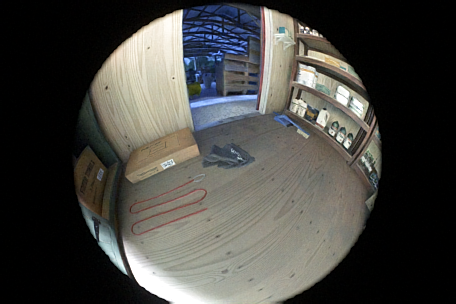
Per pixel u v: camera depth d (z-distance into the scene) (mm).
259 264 216
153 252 212
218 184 499
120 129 426
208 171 557
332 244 153
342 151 579
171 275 149
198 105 1518
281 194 444
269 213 381
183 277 156
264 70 810
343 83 336
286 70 817
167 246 255
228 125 940
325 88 535
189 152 590
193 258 238
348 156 507
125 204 346
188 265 209
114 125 371
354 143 503
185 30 1565
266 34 416
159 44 217
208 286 139
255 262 226
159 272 140
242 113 1203
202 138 788
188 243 285
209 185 494
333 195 371
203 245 286
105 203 218
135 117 469
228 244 293
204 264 223
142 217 326
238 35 2501
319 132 816
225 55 1355
